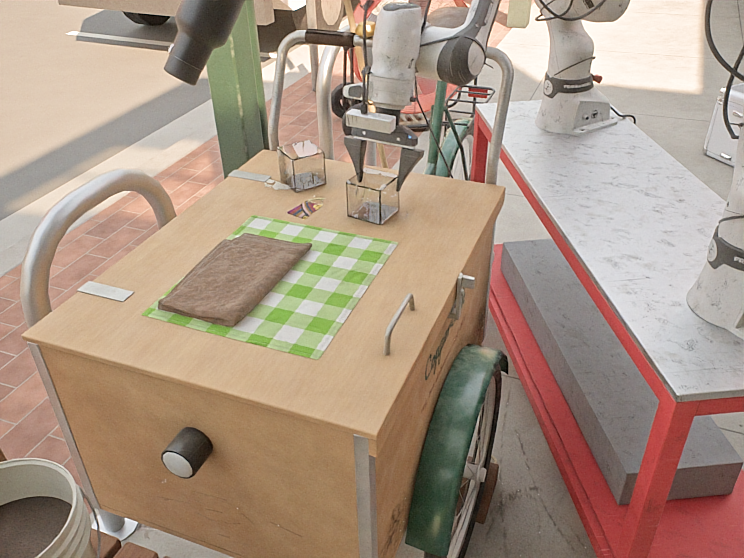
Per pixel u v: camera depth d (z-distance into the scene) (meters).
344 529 1.038
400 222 1.348
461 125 2.101
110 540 1.101
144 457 1.145
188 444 1.018
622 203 1.496
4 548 0.951
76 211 1.311
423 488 1.222
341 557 1.083
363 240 1.291
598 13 1.631
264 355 1.020
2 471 0.991
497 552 1.581
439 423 1.253
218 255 1.225
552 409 1.653
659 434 1.070
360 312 1.104
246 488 1.079
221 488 1.107
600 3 1.568
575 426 1.606
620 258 1.312
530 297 1.882
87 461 1.224
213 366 1.001
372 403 0.932
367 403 0.932
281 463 1.008
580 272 1.335
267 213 1.388
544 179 1.602
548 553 1.578
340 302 1.126
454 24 1.881
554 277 1.944
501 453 1.823
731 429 1.885
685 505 1.423
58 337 1.065
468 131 2.291
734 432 1.876
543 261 2.014
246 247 1.246
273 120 1.622
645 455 1.124
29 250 1.259
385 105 1.282
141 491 1.210
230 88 1.716
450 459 1.219
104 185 1.372
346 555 1.074
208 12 0.920
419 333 1.057
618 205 1.489
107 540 1.101
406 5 1.229
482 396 1.283
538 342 1.845
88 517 0.986
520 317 1.956
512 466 1.786
